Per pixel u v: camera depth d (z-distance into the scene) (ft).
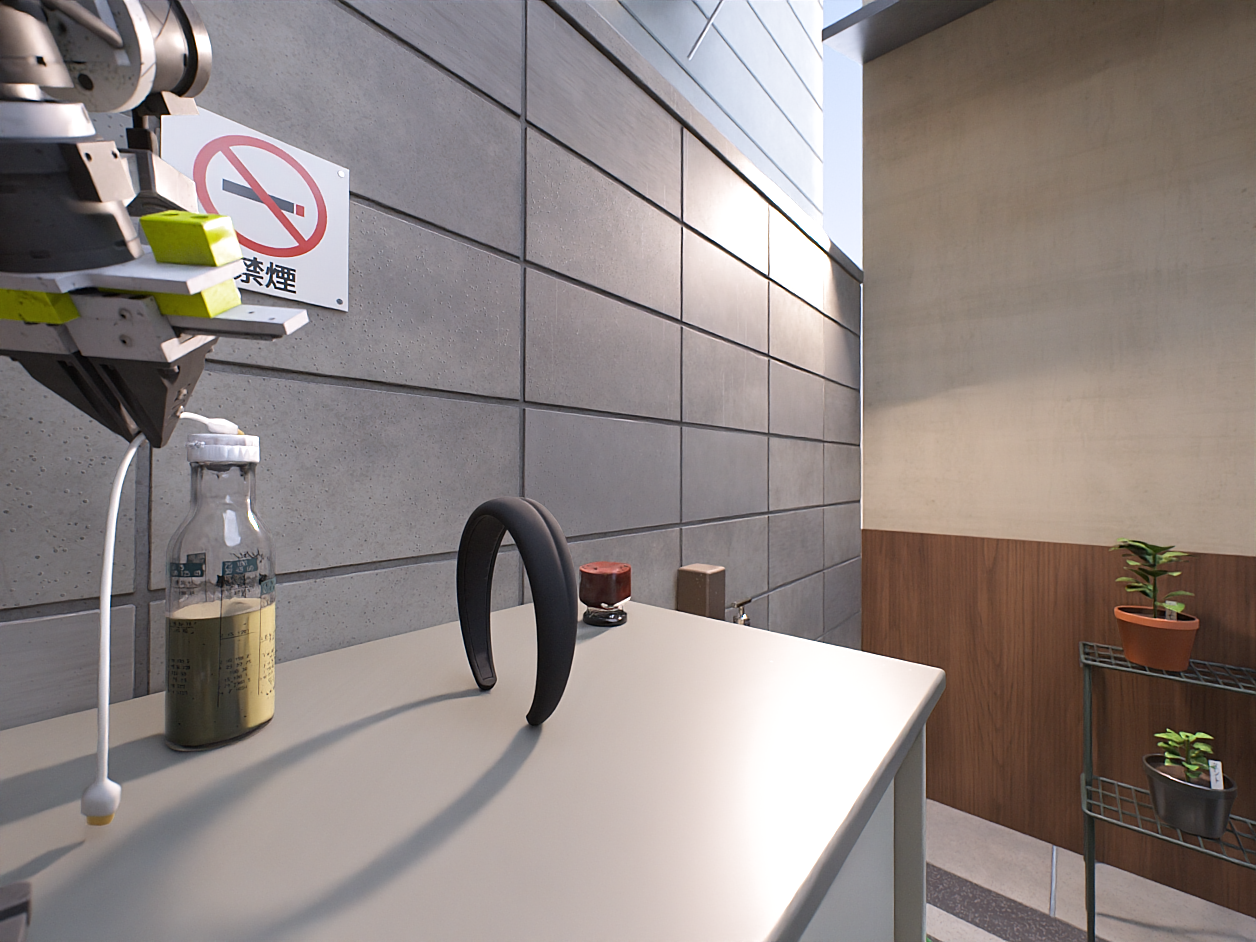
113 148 0.744
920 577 5.817
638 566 3.017
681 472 3.367
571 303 2.617
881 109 6.166
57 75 0.694
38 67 0.669
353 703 1.348
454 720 1.258
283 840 0.849
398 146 1.946
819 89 9.765
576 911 0.714
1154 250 4.660
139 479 1.411
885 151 6.132
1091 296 4.933
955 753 5.583
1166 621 4.139
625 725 1.237
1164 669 4.190
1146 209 4.696
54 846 0.833
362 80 1.848
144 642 1.418
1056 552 5.052
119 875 0.774
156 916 0.703
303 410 1.703
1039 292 5.187
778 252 4.487
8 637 1.228
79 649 1.315
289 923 0.693
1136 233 4.736
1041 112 5.190
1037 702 5.136
